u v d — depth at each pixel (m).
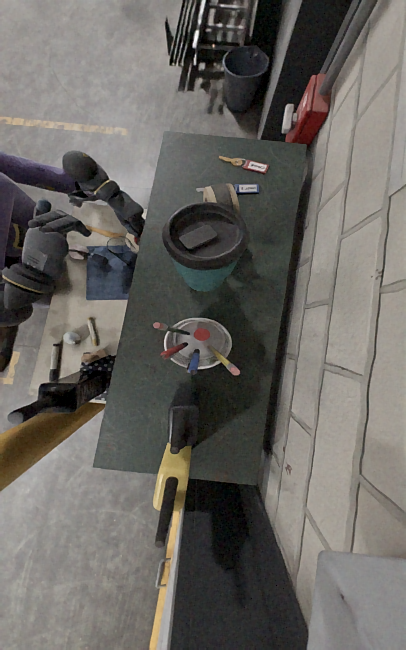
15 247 0.563
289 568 0.261
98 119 1.729
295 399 0.321
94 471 1.495
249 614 0.273
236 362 0.361
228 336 0.268
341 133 0.328
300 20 0.855
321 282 0.307
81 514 1.471
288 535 0.275
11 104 1.739
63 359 0.657
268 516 0.340
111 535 1.460
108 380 0.650
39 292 0.325
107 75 1.764
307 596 0.222
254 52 1.507
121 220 0.562
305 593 0.225
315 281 0.326
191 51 1.739
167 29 1.651
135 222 0.560
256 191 0.385
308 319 0.326
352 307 0.233
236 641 0.248
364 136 0.267
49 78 1.761
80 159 0.467
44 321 1.586
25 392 1.541
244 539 0.372
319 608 0.123
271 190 0.388
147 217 0.383
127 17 1.812
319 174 0.382
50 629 1.409
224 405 0.355
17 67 1.769
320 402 0.259
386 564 0.127
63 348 0.659
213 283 0.311
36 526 1.463
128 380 0.358
